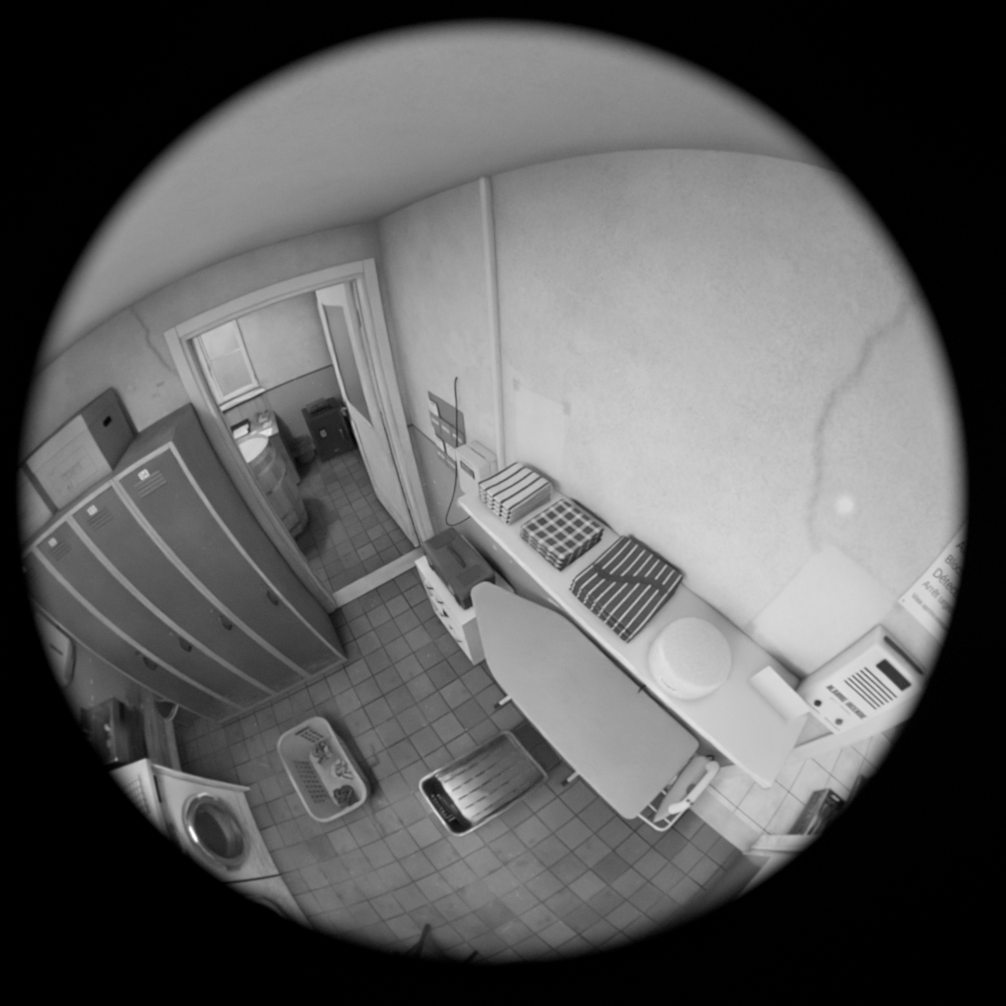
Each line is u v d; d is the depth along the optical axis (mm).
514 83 164
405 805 1279
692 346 479
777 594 500
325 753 1444
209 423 1173
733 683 518
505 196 607
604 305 585
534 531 836
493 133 312
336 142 253
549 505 965
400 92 163
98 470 649
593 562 739
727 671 484
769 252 286
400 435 1895
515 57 116
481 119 258
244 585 1228
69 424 500
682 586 721
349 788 1313
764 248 289
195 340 2454
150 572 882
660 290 472
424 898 830
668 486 662
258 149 190
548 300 696
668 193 351
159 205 183
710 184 289
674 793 683
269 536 1662
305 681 1824
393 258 1200
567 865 974
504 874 961
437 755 1522
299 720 1622
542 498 948
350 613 2268
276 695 1714
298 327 3130
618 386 660
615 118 227
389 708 1741
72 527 569
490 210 657
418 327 1304
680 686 495
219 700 1396
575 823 1167
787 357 346
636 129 249
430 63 119
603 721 948
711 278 386
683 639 550
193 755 1242
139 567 839
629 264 491
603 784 777
